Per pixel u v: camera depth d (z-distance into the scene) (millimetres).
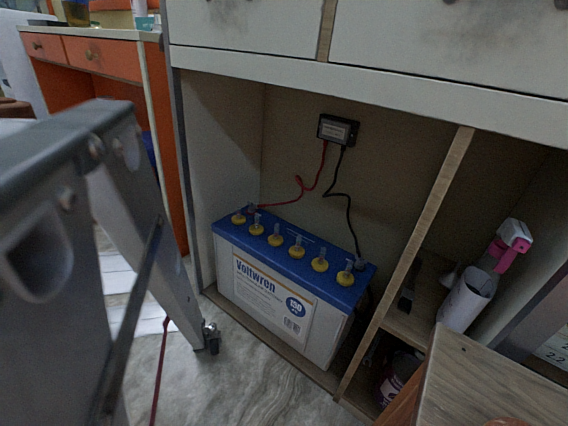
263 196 1019
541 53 228
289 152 860
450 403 280
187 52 496
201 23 450
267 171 953
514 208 547
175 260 382
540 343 324
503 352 359
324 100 716
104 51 790
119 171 182
